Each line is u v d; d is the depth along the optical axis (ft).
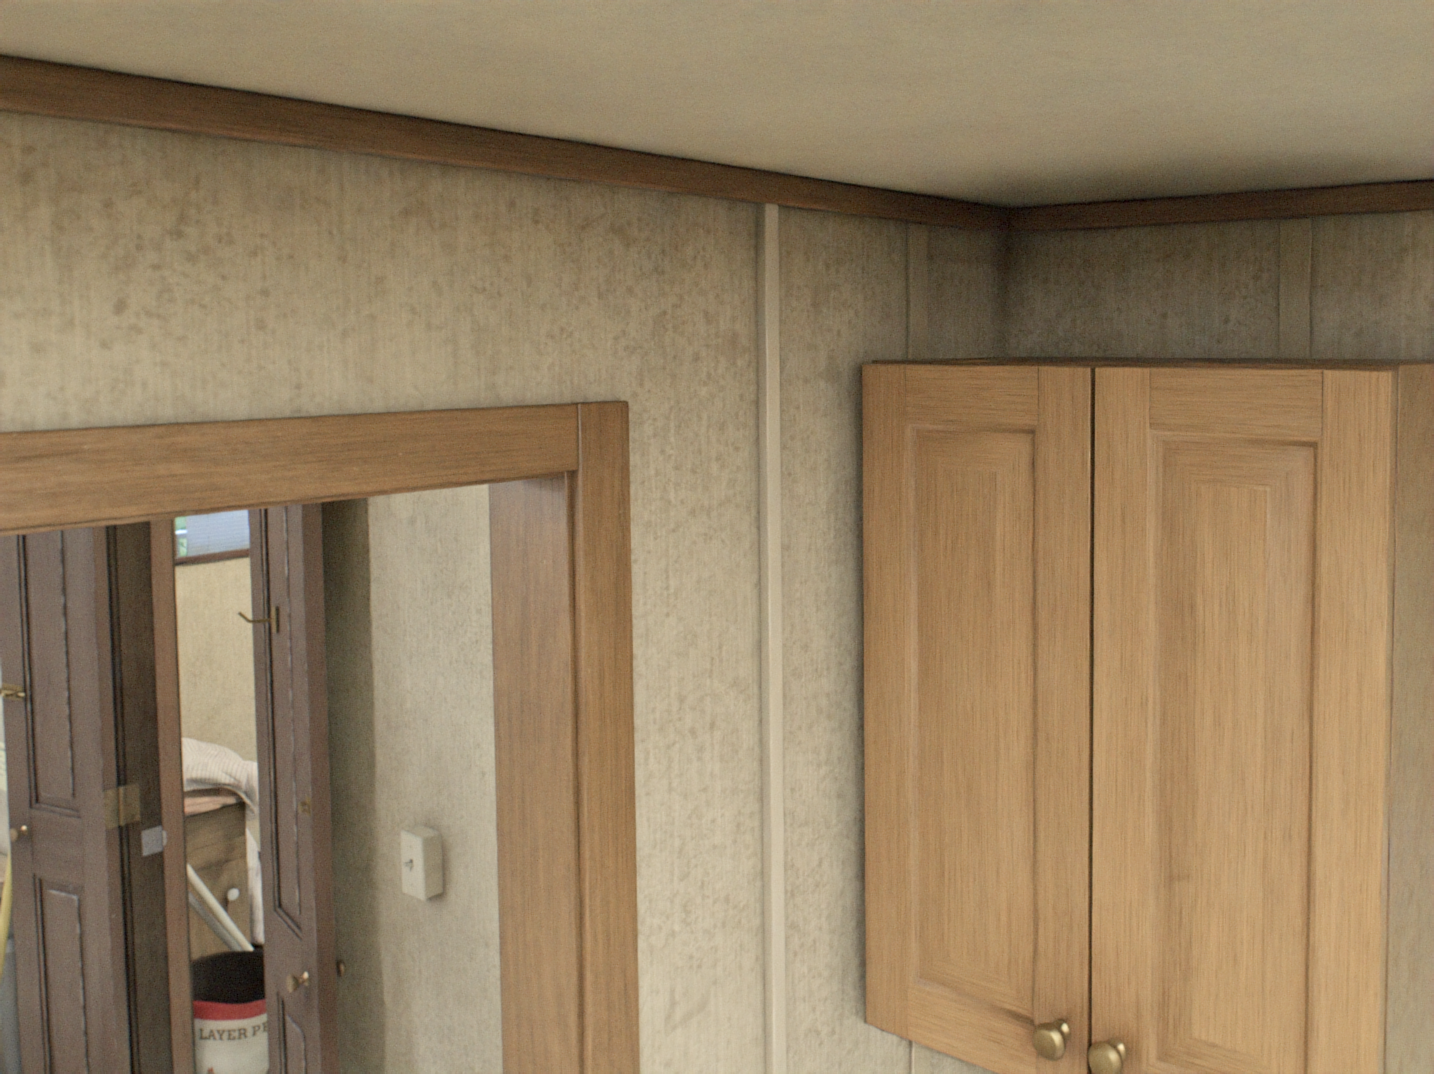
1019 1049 4.167
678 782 3.906
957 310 5.039
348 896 8.381
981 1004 4.261
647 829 3.809
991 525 4.130
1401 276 4.422
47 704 10.175
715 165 3.866
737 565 4.083
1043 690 4.047
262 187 2.826
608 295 3.624
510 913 3.761
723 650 4.045
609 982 3.658
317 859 7.793
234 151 2.774
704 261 3.922
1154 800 3.864
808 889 4.419
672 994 3.914
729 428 4.034
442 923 7.801
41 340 2.488
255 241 2.818
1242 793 3.693
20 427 2.464
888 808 4.421
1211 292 4.813
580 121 3.138
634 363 3.710
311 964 7.886
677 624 3.881
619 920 3.681
